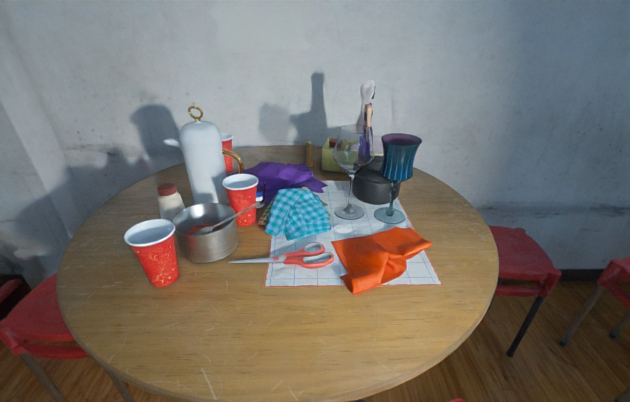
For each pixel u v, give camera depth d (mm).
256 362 458
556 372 1258
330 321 520
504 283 1682
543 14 1045
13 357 1301
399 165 689
